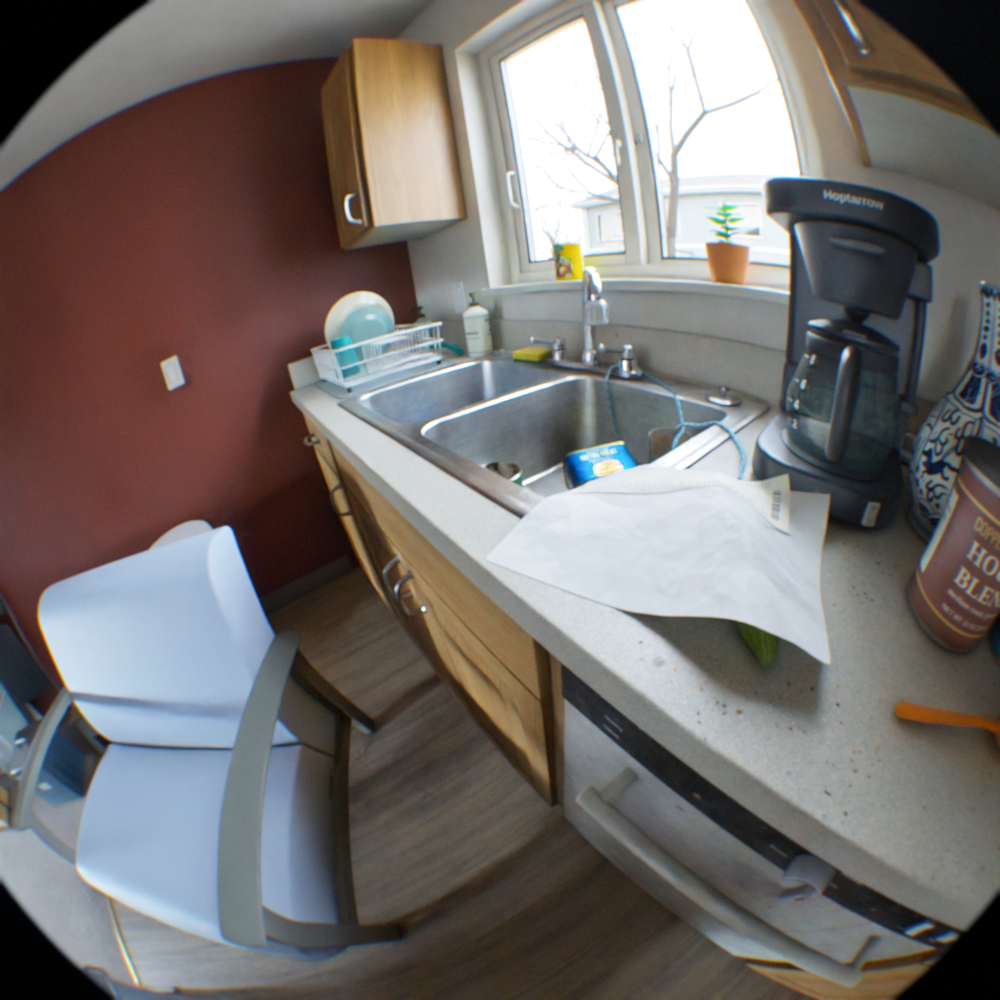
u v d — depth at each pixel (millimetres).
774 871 173
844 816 99
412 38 608
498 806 847
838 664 176
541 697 418
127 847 301
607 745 336
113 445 916
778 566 229
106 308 705
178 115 458
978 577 113
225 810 337
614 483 395
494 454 725
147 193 592
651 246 734
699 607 219
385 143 729
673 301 657
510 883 654
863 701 148
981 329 118
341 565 1749
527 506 377
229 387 1162
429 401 996
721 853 234
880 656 167
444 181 890
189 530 1085
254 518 1413
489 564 316
